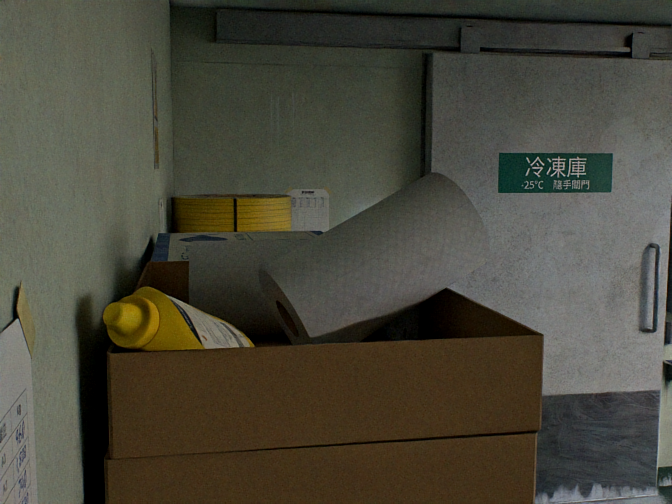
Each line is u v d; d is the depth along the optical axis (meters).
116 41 0.943
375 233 0.816
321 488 0.623
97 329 0.706
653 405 4.137
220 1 3.456
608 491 4.144
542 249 3.918
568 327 3.994
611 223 3.974
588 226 3.951
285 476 0.617
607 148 3.923
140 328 0.579
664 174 3.999
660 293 4.072
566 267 3.954
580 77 3.853
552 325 3.976
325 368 0.612
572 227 3.935
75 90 0.600
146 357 0.585
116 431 0.587
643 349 4.090
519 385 0.645
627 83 3.903
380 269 0.802
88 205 0.662
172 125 3.645
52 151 0.496
